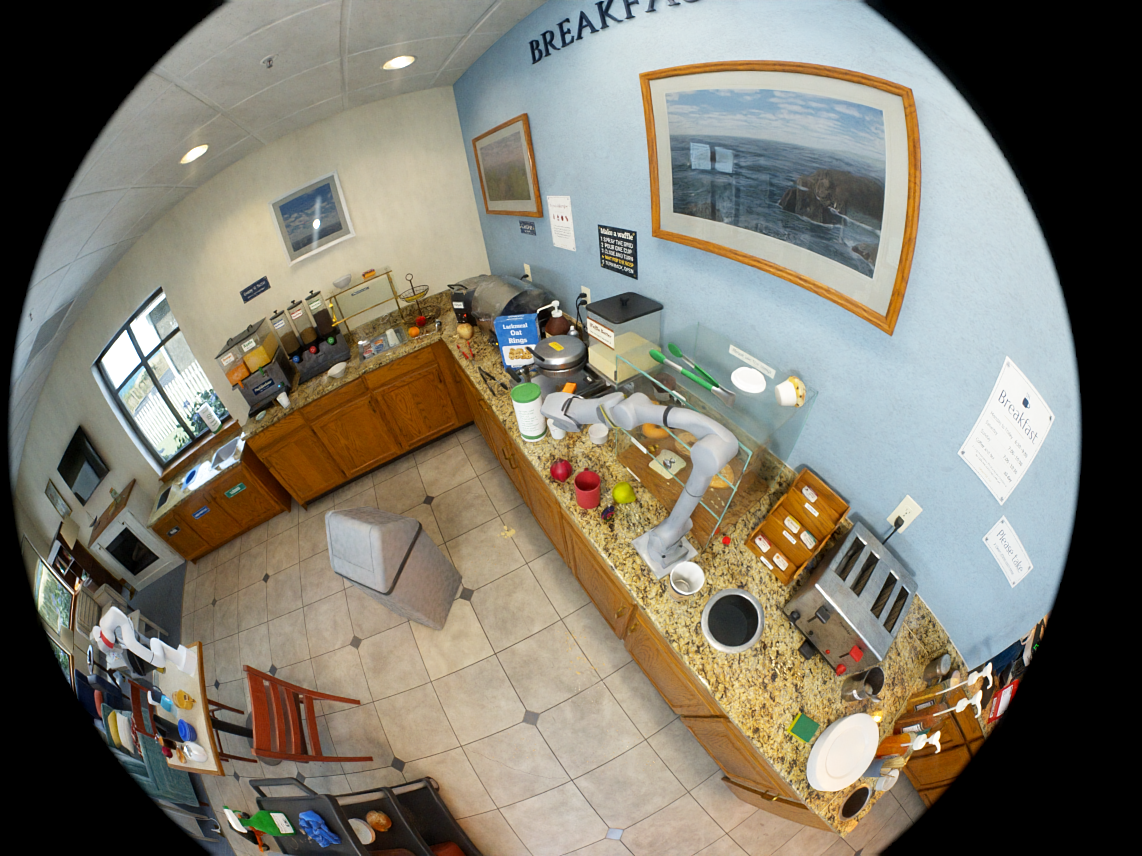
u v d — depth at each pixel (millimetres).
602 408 798
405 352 2084
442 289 2559
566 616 1632
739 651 651
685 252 937
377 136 1542
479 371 1694
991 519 225
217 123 467
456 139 1829
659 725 1125
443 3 422
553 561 1882
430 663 1486
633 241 1114
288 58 369
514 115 1231
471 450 2634
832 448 733
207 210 1117
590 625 1577
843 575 566
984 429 248
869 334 512
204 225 1168
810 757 345
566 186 1264
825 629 526
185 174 648
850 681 444
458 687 1384
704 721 776
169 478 1835
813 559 770
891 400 509
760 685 567
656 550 824
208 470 1811
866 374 559
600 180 1072
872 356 525
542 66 852
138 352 1252
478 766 1055
